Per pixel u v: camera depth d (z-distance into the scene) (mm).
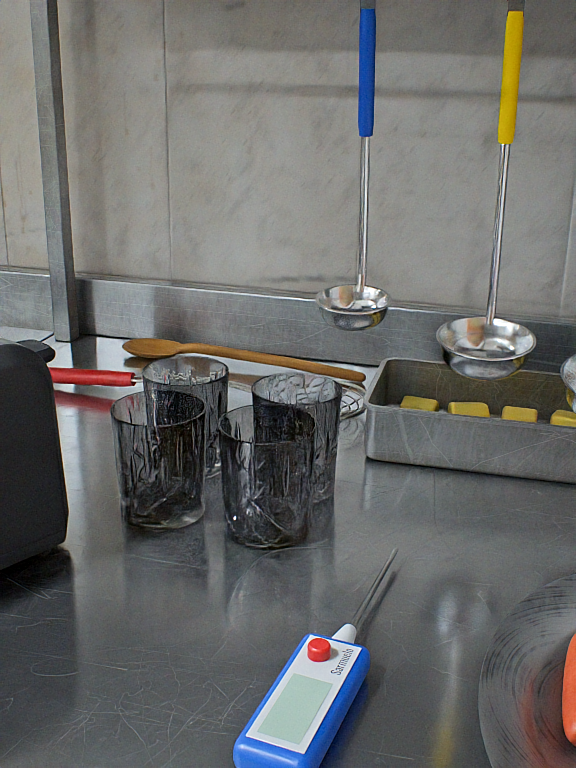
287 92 1082
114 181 1186
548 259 1063
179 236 1187
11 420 659
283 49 1065
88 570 707
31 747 529
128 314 1221
